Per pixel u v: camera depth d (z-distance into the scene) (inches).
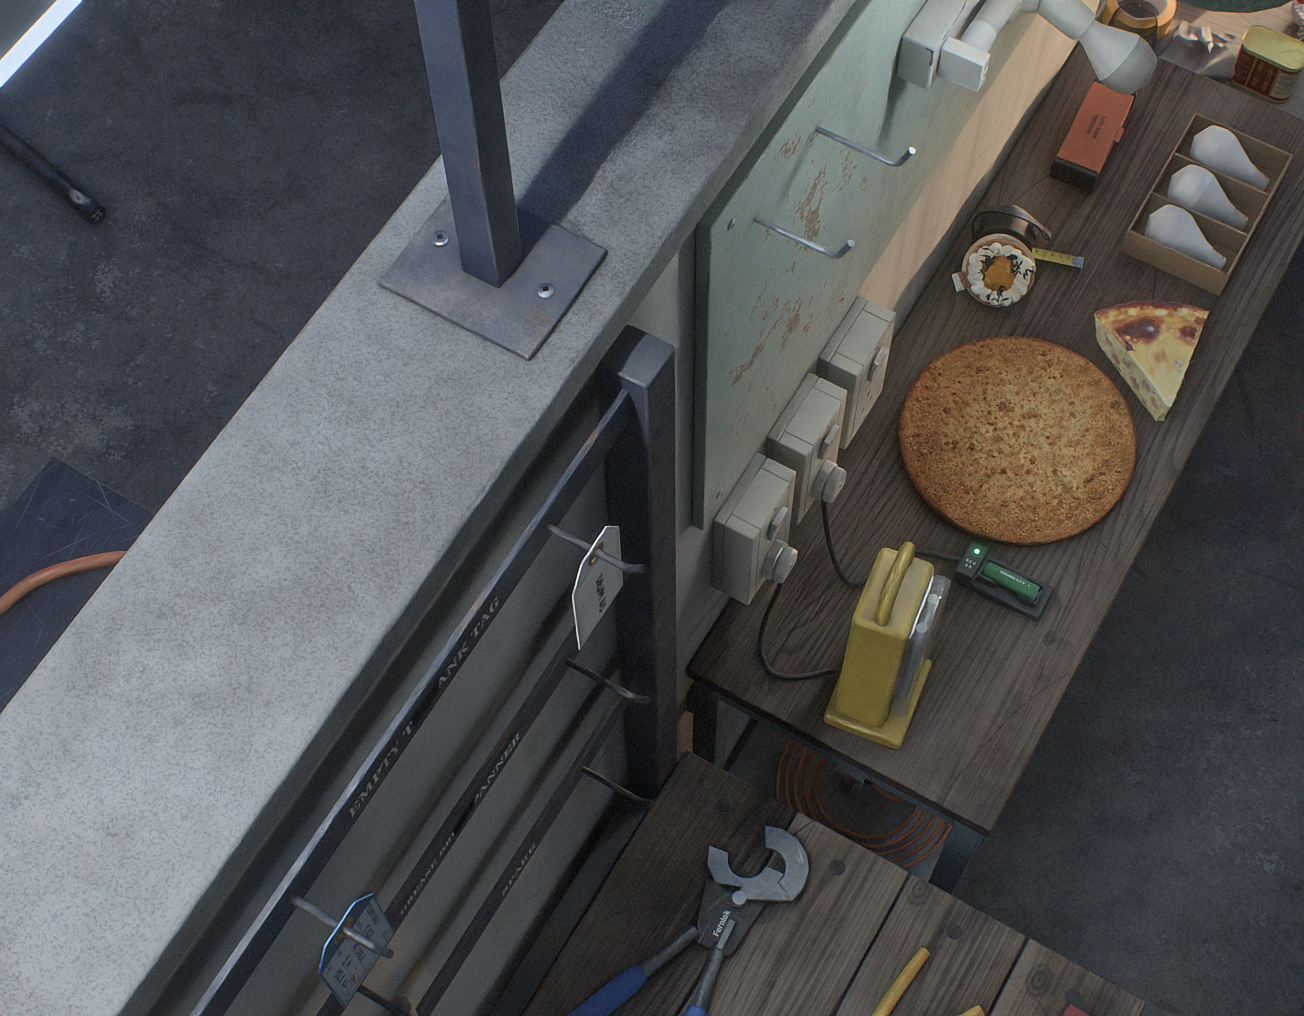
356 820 51.02
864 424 87.44
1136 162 94.09
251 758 43.37
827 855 79.09
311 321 48.71
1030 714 81.00
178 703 43.98
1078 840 113.37
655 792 81.22
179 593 45.25
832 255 55.54
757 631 82.82
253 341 129.58
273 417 47.41
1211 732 116.38
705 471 65.88
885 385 88.37
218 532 45.98
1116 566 84.11
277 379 47.91
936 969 76.90
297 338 48.49
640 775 80.31
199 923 42.69
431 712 52.51
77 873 42.16
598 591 51.78
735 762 104.98
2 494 124.40
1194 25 113.79
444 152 44.41
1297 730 116.39
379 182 135.54
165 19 142.62
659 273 50.70
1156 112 95.50
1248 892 111.84
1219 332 89.58
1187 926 110.95
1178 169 93.07
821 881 78.59
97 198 135.14
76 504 86.30
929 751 80.28
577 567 58.98
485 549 50.05
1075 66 96.86
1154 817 113.97
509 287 48.82
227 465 46.81
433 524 46.03
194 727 43.71
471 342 48.36
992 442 85.93
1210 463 124.83
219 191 135.31
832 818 103.49
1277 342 129.02
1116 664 118.46
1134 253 91.25
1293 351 128.69
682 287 54.90
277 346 129.38
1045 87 95.22
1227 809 114.15
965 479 85.09
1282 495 123.73
